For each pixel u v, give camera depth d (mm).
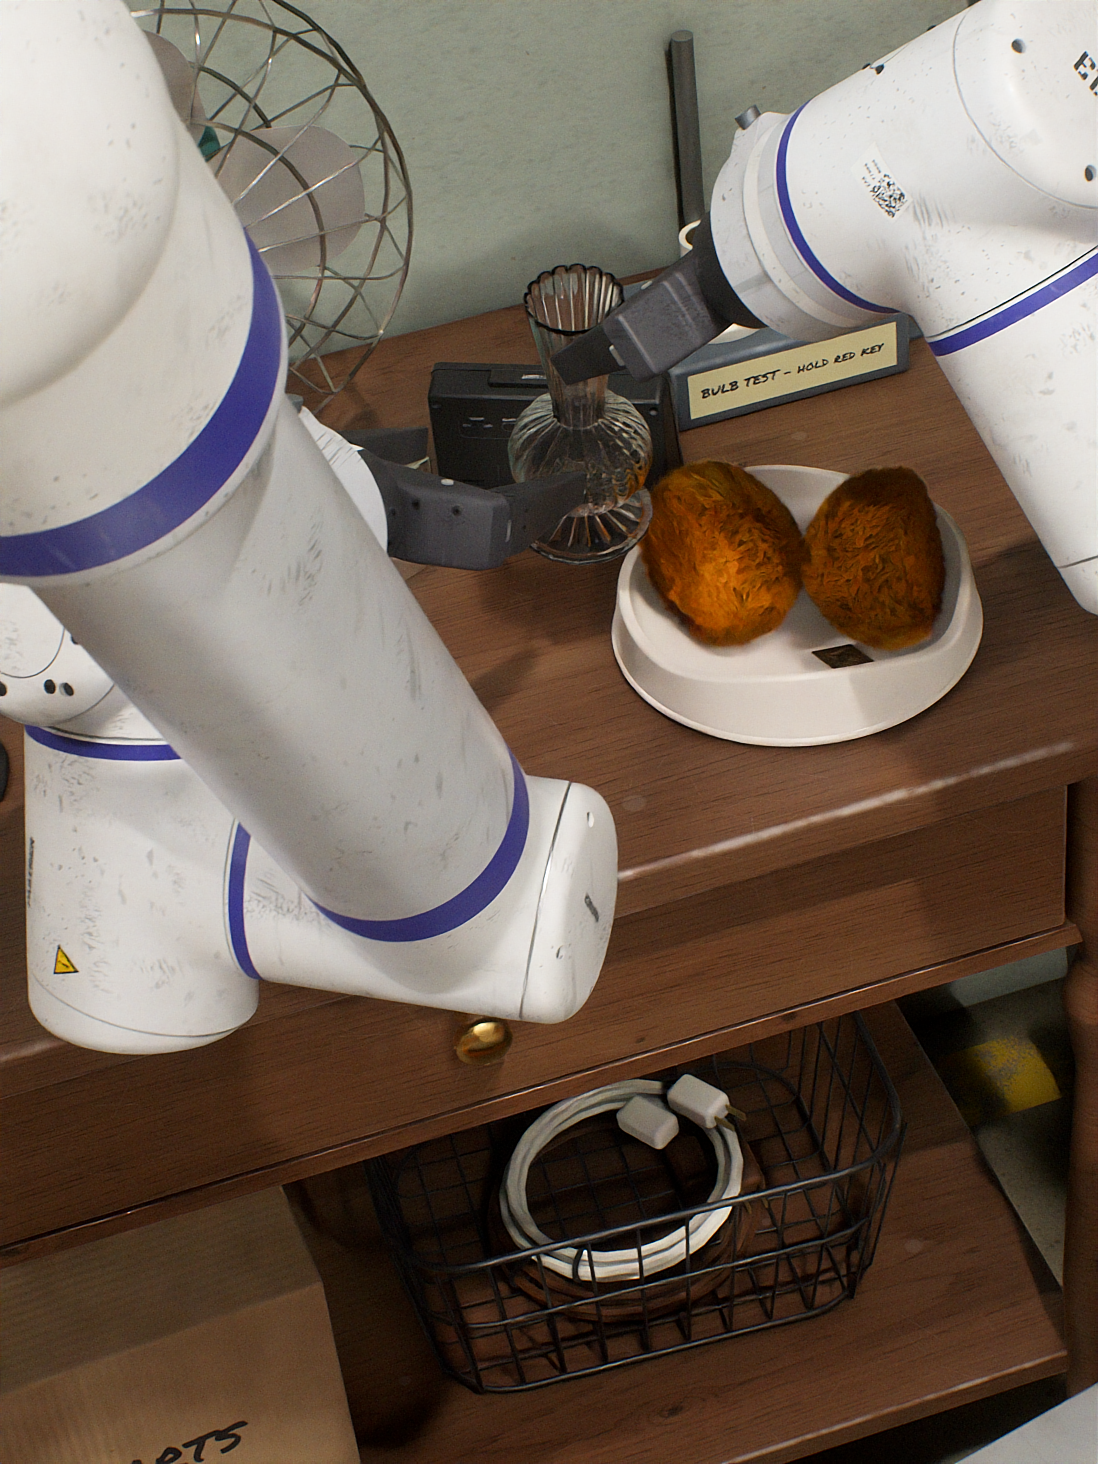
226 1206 1923
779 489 1753
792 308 1362
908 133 1263
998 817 1687
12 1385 1835
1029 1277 2071
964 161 1245
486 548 1412
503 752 1190
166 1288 1878
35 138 737
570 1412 2026
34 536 842
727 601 1634
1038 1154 2396
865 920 1705
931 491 1785
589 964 1299
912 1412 2011
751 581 1622
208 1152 1659
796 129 1330
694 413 1843
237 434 857
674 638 1686
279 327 876
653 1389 2033
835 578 1613
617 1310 2057
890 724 1629
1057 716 1629
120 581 906
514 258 1961
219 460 855
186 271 803
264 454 910
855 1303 2069
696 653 1675
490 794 1166
